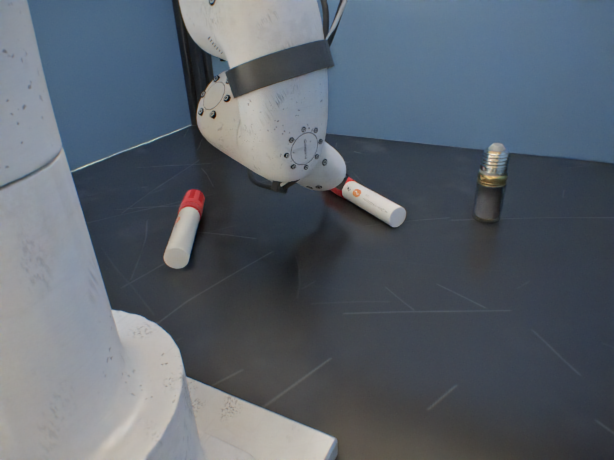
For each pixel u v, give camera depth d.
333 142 0.769
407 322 0.355
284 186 0.456
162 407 0.179
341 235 0.482
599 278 0.396
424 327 0.349
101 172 0.683
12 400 0.139
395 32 0.691
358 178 0.622
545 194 0.553
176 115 0.863
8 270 0.127
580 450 0.254
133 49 0.751
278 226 0.506
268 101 0.335
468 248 0.449
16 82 0.123
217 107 0.388
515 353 0.321
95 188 0.627
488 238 0.464
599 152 0.636
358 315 0.364
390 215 0.482
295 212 0.536
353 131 0.793
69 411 0.154
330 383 0.303
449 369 0.310
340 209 0.538
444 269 0.418
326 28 0.387
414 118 0.734
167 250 0.427
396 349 0.329
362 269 0.423
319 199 0.566
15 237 0.127
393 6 0.677
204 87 0.859
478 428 0.268
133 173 0.674
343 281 0.407
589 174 0.603
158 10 0.781
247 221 0.520
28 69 0.128
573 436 0.261
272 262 0.440
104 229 0.516
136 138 0.790
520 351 0.322
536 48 0.617
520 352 0.322
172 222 0.525
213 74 0.876
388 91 0.735
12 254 0.127
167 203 0.573
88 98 0.695
